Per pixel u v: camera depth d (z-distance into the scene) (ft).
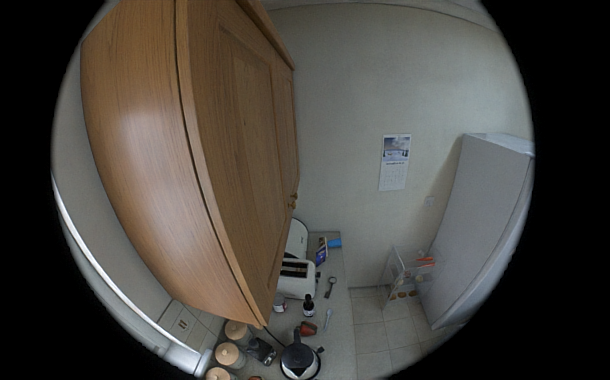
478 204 2.392
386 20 2.621
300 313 2.282
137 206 0.758
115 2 0.635
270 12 2.874
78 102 0.592
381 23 2.661
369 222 4.059
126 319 0.849
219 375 1.003
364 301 4.406
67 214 0.504
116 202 0.804
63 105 0.481
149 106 0.551
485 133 2.746
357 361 2.557
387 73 2.966
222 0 0.634
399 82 2.980
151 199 0.710
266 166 1.369
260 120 1.257
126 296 0.733
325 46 2.981
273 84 1.676
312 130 3.538
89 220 0.644
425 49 2.660
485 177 2.256
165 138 0.584
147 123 0.576
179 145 0.583
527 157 1.247
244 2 0.808
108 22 0.445
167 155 0.607
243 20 0.899
